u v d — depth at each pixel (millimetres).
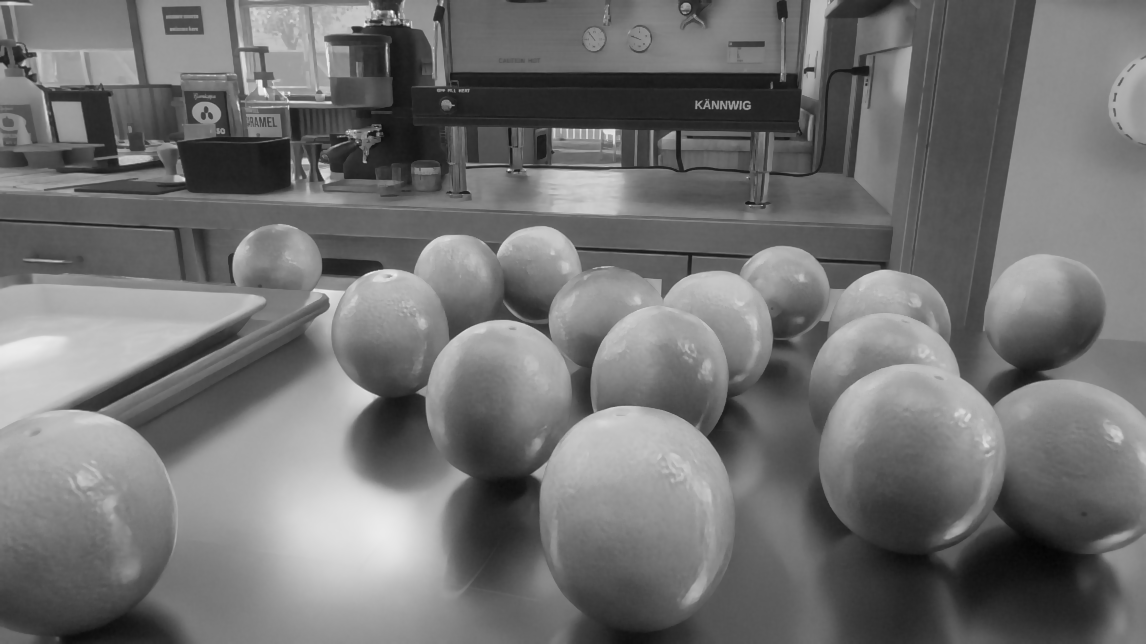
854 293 509
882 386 335
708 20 1489
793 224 1304
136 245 1591
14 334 621
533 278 645
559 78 1576
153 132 7061
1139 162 1112
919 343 396
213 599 324
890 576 341
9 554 261
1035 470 330
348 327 485
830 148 2867
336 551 357
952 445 313
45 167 2033
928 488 314
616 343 415
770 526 378
